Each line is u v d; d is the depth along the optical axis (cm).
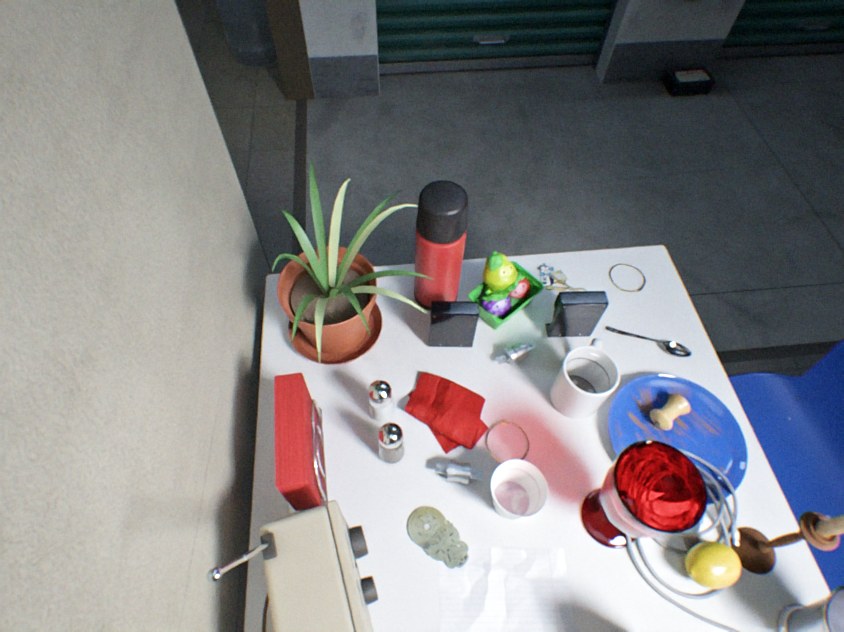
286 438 64.2
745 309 181.2
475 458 76.2
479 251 193.5
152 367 49.3
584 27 244.3
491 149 224.8
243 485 76.1
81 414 37.2
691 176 217.5
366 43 223.0
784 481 104.3
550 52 251.5
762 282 187.7
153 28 56.3
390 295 68.8
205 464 61.3
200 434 60.4
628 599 66.5
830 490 102.7
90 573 36.8
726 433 77.6
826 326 177.8
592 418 79.8
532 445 77.4
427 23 233.5
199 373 61.7
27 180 33.4
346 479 74.2
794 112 242.2
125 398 43.7
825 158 225.0
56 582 33.1
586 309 80.1
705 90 246.9
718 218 204.6
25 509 30.8
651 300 92.1
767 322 178.4
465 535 70.4
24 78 33.9
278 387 67.9
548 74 255.7
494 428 78.7
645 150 226.0
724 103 245.1
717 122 237.3
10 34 32.9
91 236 40.5
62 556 33.9
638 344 87.1
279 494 73.0
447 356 85.3
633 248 98.6
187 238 61.4
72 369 36.6
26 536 30.7
